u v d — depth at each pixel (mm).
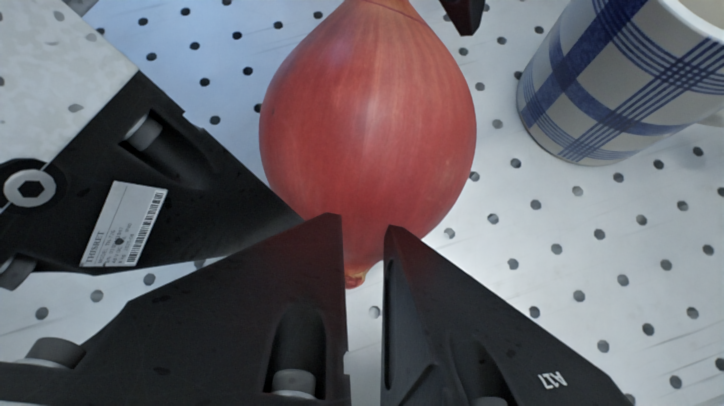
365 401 187
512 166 232
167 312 56
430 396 60
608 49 156
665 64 143
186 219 78
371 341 194
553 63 188
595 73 166
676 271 208
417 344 67
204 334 53
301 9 245
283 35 240
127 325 52
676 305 203
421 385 64
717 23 187
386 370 84
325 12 245
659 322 201
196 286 62
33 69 51
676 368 195
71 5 63
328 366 53
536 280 204
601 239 213
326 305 66
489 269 205
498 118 229
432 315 70
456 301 77
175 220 76
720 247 212
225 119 224
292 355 58
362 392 188
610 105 171
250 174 84
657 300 204
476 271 205
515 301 201
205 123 223
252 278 68
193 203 77
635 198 218
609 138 190
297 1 247
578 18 167
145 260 75
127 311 54
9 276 59
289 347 59
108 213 65
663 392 192
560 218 214
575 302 202
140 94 60
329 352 56
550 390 60
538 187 218
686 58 137
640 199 218
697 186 221
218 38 238
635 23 141
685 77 143
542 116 208
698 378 194
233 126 223
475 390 61
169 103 64
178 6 243
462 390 55
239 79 231
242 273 69
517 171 220
